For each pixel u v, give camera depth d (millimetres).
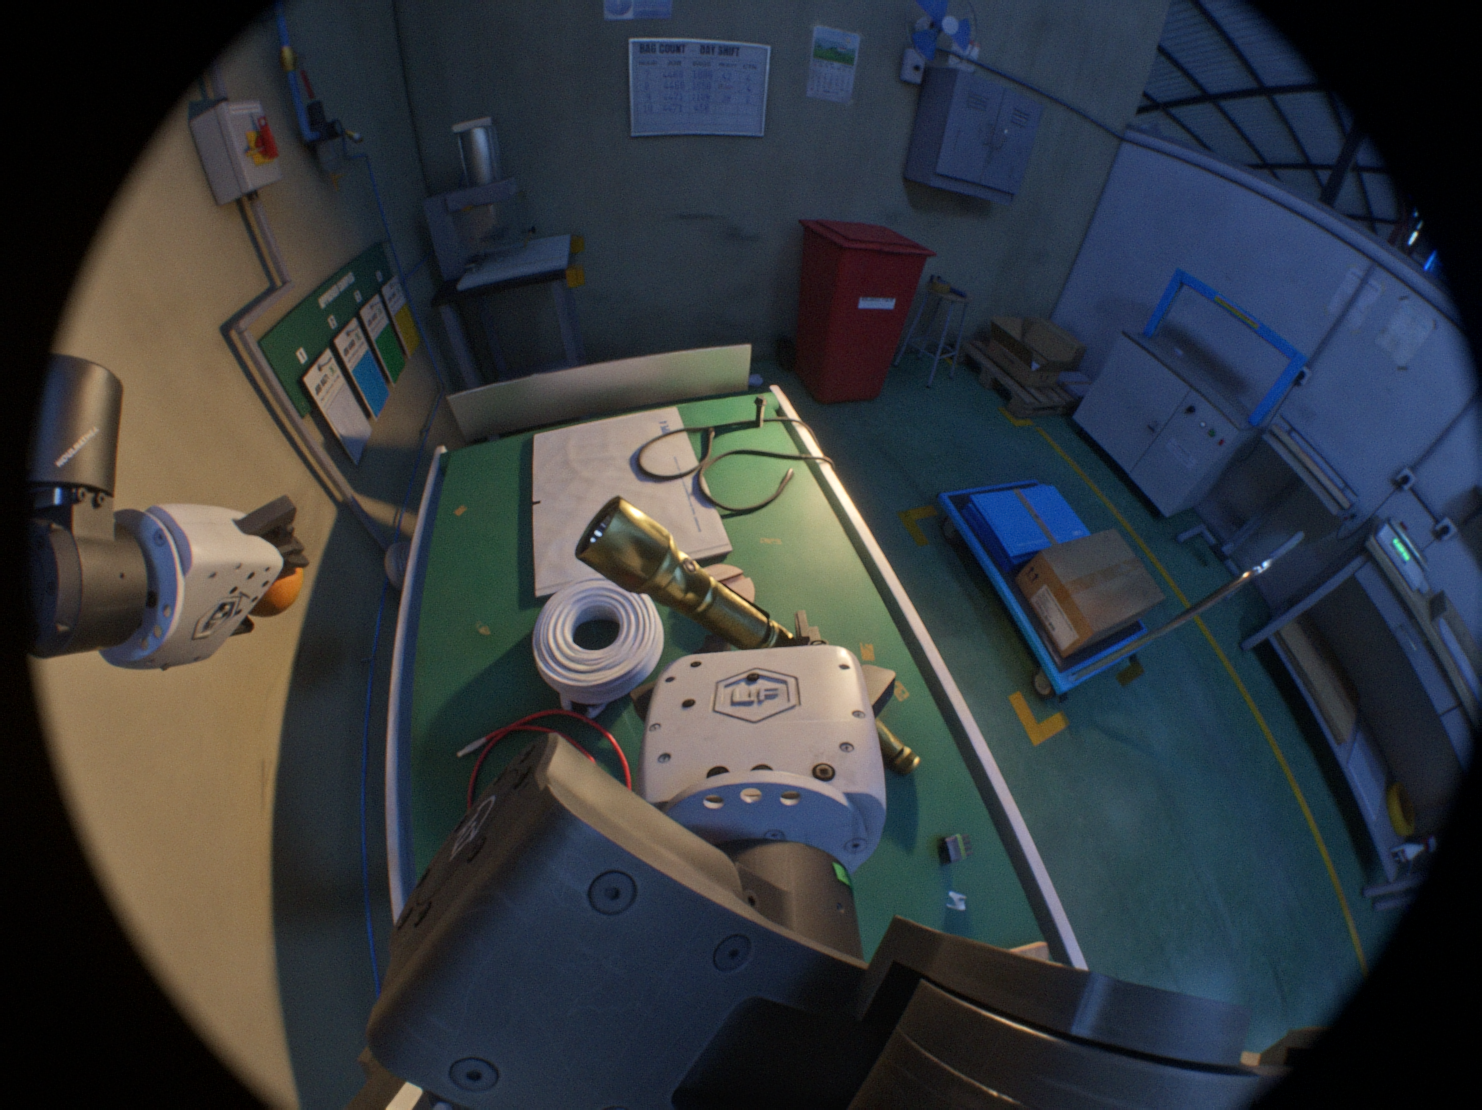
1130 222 1984
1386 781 834
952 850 417
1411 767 763
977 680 1429
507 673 534
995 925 380
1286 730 1260
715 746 154
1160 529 2032
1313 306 1115
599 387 871
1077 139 1740
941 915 391
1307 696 1179
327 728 614
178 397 332
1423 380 656
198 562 119
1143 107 3906
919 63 1327
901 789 485
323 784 551
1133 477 2117
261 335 516
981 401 2592
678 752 154
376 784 708
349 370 804
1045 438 2423
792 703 175
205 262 333
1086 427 2362
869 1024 57
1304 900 760
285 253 543
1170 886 938
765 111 1479
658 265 1971
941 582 1679
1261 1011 545
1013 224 2221
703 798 126
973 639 1530
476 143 1000
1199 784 1156
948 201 2036
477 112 1107
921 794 481
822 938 85
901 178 1881
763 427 887
